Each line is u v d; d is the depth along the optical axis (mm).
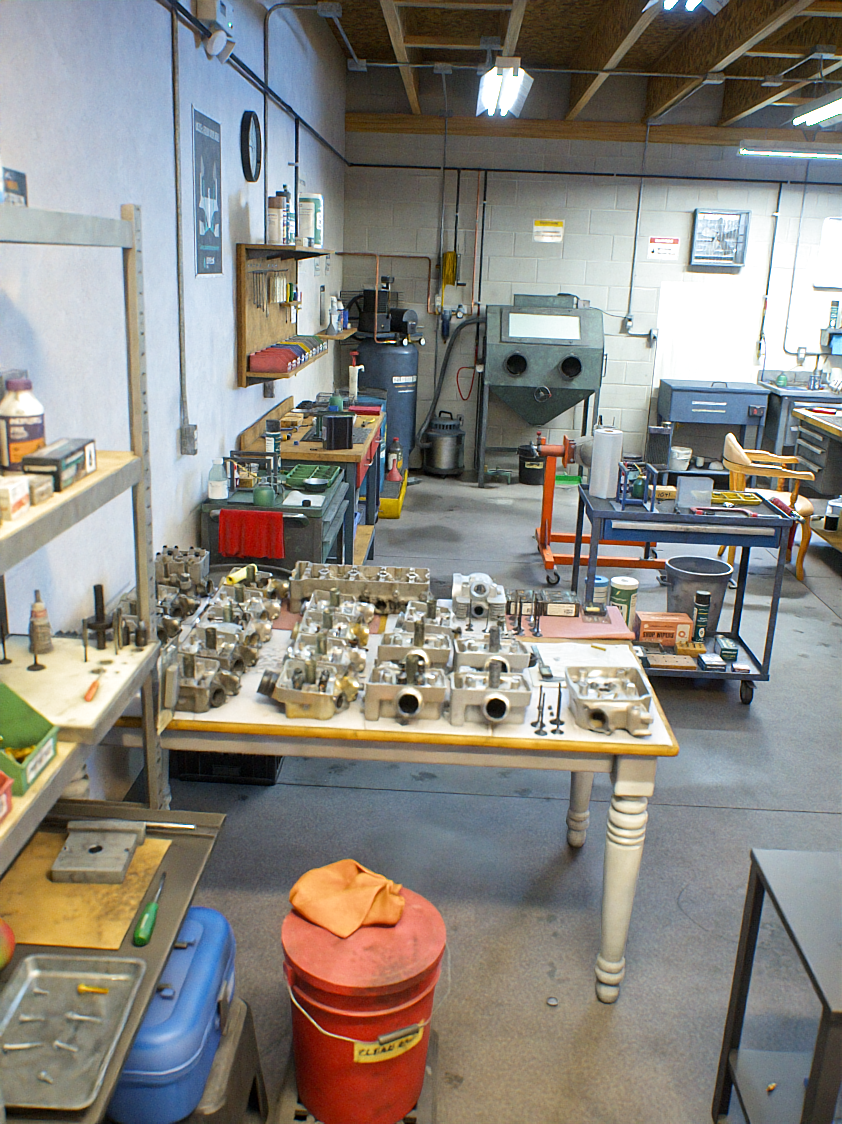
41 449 1665
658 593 5611
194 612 2795
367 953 1858
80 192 2500
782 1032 2370
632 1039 2333
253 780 3395
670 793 3453
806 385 8112
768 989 2513
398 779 3477
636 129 7880
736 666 4178
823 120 5394
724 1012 2429
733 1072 2013
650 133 7884
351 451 4560
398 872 2945
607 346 8402
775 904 1794
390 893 1968
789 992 2505
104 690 1811
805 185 7958
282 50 5128
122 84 2764
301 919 1947
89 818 2081
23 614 2284
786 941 2700
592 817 3283
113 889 1864
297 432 5003
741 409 7929
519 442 8661
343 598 2780
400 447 7760
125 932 1748
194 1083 1724
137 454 1942
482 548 6367
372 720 2201
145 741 2167
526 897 2850
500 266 8255
